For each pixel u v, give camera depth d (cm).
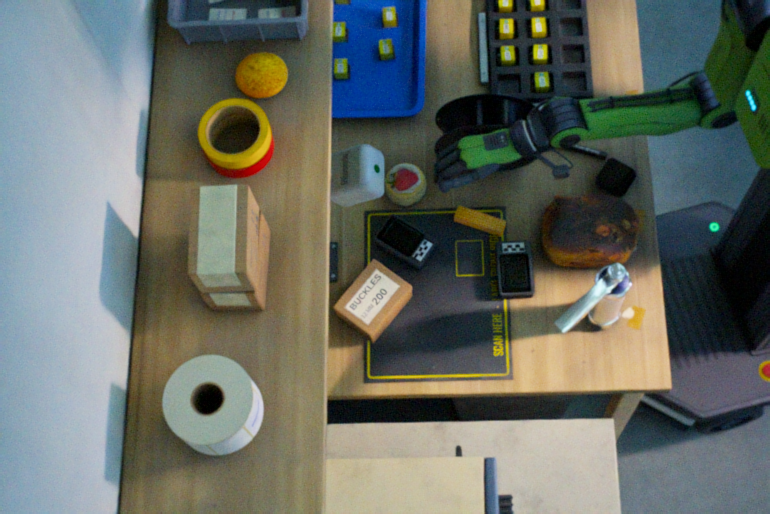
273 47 171.0
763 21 161.9
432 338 210.2
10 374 115.3
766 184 226.3
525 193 219.3
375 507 178.5
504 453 207.0
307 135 165.4
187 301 157.6
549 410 265.2
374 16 235.4
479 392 206.3
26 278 120.2
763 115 166.5
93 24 144.8
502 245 212.6
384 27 232.9
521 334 209.5
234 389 145.0
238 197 146.2
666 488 276.1
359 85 229.9
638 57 228.0
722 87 189.0
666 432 280.8
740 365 260.1
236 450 149.4
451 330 210.5
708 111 195.3
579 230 205.7
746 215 242.5
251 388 144.9
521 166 218.4
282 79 166.6
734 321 263.8
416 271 215.0
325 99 167.3
